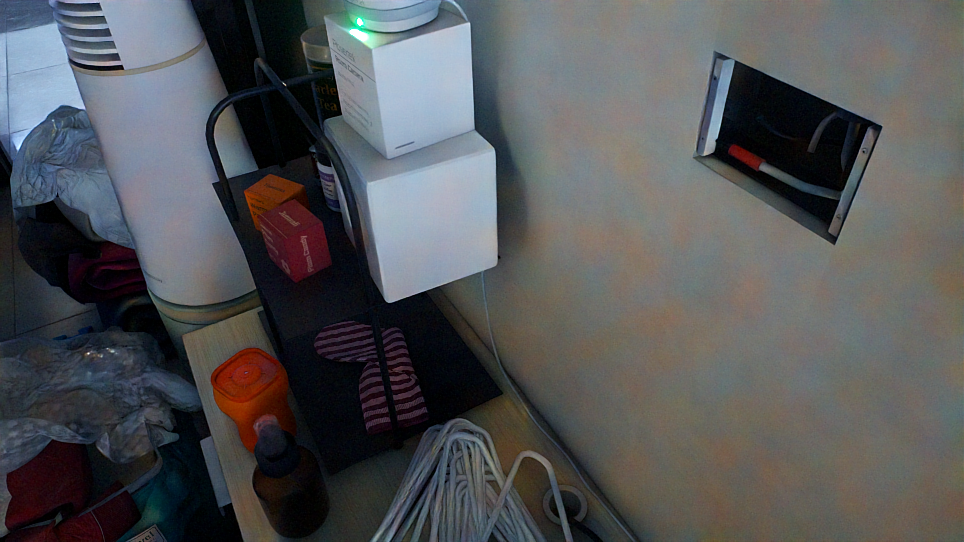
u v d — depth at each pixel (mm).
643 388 589
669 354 535
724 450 514
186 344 944
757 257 412
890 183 319
